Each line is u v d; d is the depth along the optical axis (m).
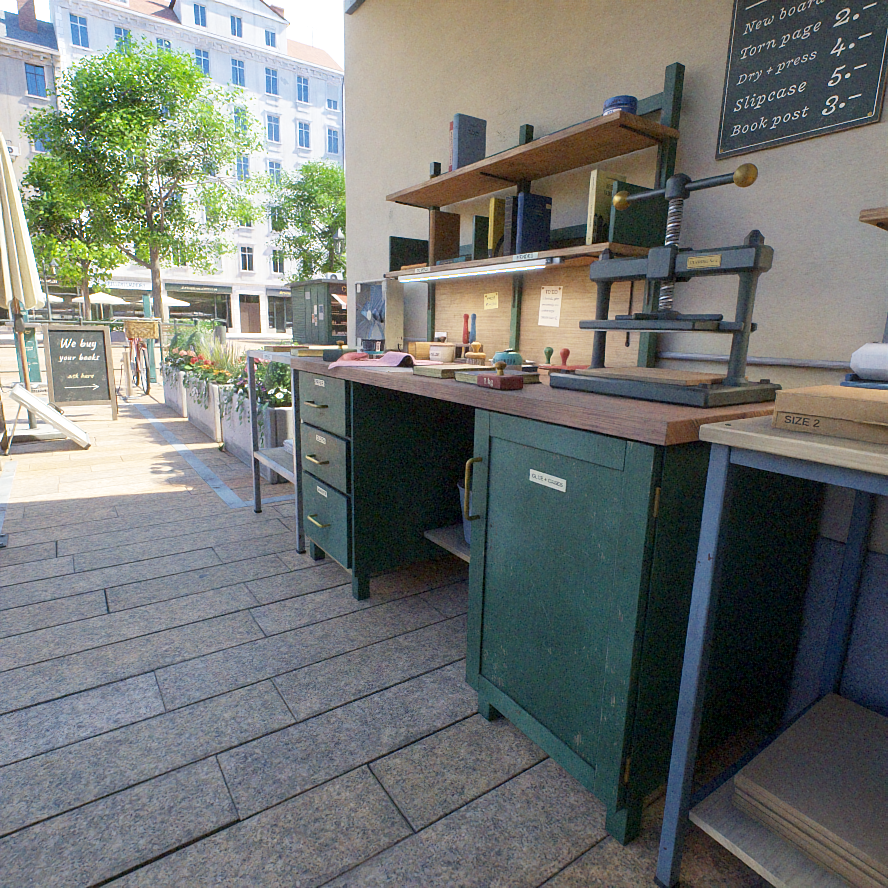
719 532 0.860
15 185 4.376
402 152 2.712
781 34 1.305
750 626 1.217
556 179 1.928
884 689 1.259
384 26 2.731
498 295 2.163
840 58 1.216
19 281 4.392
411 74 2.583
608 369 1.302
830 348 1.297
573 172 1.864
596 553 1.031
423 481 2.108
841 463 0.694
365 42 2.896
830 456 0.703
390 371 1.678
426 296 2.666
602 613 1.034
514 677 1.270
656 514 0.924
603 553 1.017
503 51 2.076
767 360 1.390
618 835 1.104
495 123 2.151
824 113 1.251
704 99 1.480
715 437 0.825
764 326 1.412
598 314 1.342
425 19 2.452
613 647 1.012
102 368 5.569
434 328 2.549
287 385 3.535
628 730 1.018
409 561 2.142
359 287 2.871
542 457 1.123
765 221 1.386
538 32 1.928
